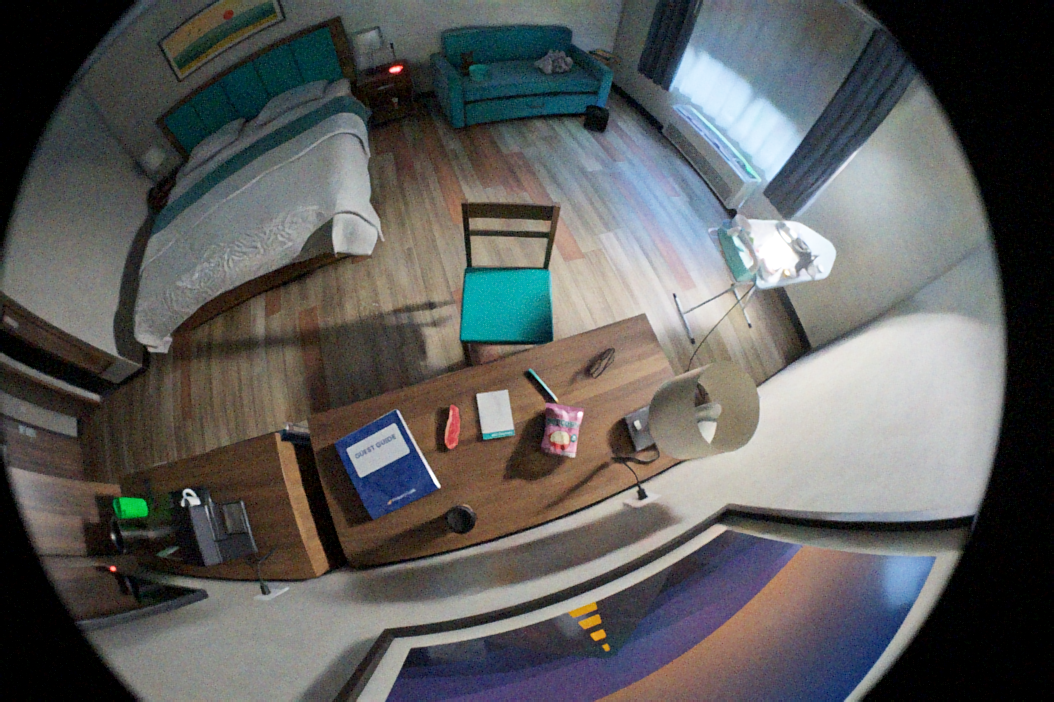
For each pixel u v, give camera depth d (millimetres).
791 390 1094
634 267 2107
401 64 2039
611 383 1091
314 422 1032
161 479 809
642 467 1000
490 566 709
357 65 2098
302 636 379
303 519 885
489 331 1461
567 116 2689
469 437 1032
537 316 1487
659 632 236
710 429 1332
